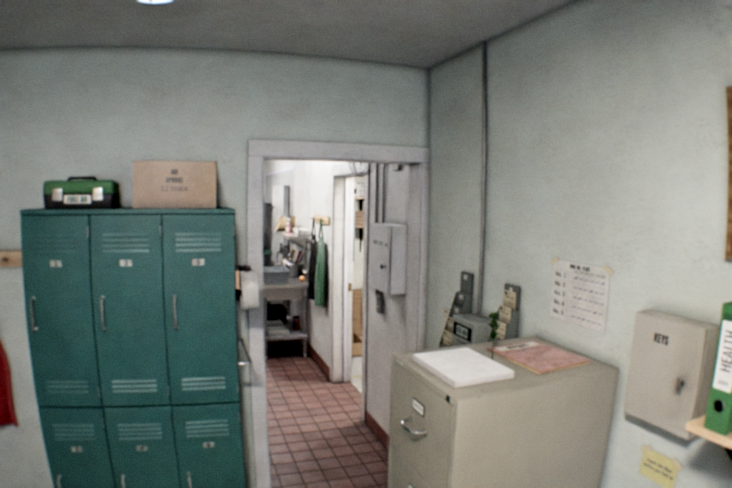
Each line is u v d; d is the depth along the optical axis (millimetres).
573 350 1736
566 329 1777
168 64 2332
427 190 2850
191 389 2048
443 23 2030
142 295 1959
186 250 2010
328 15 1962
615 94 1526
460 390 1381
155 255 1969
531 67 1945
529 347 1759
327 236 5102
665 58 1314
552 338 1852
